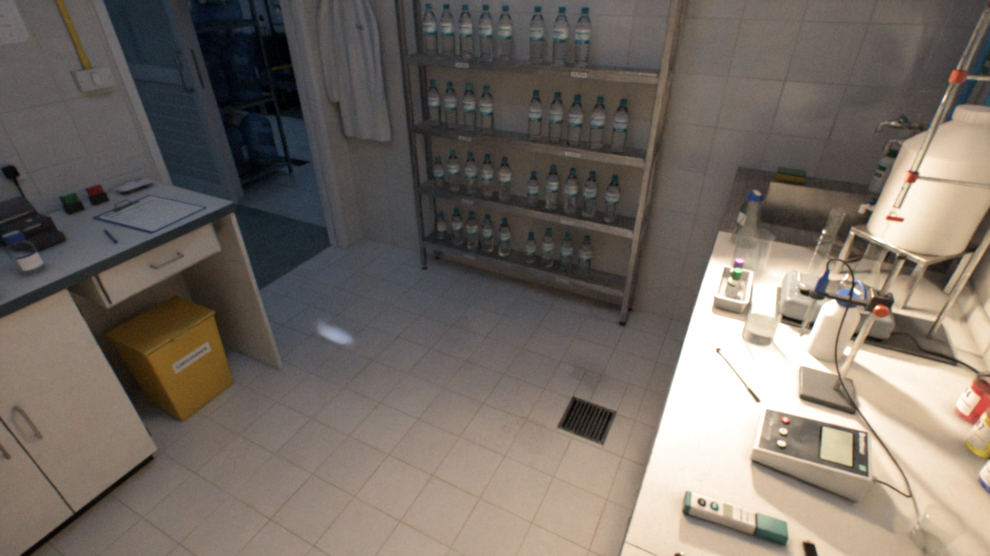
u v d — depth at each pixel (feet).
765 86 6.536
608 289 8.529
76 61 6.065
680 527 2.663
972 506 2.738
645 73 6.613
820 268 4.820
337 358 8.142
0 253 5.316
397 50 8.847
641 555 2.542
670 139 7.414
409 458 6.491
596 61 7.369
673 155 7.505
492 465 6.383
